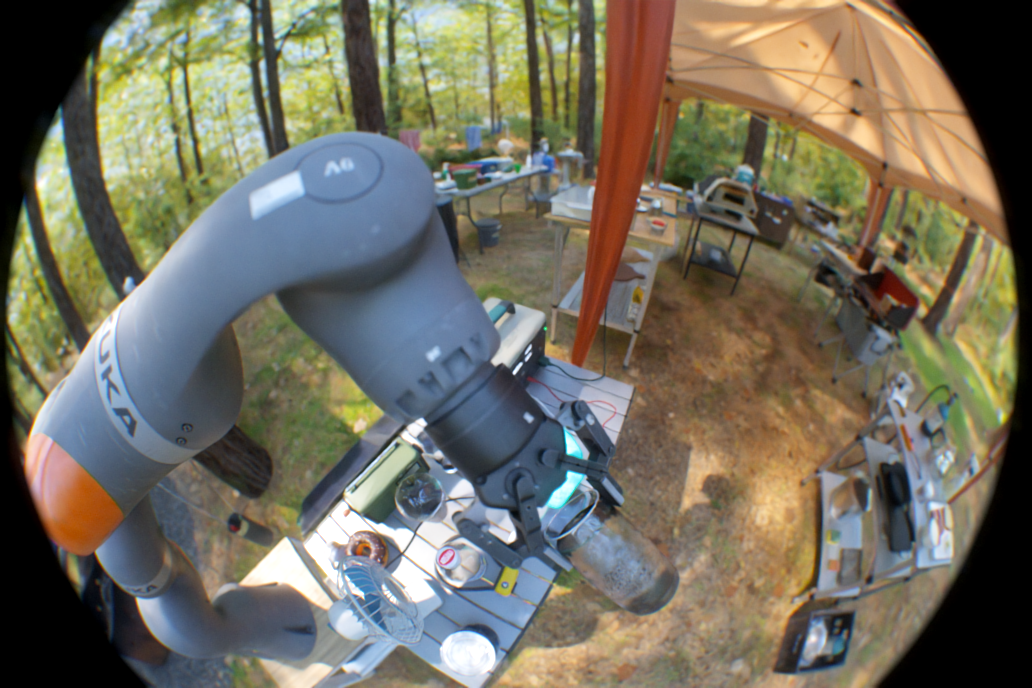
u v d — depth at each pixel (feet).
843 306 5.830
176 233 20.962
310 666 0.770
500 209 13.216
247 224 0.262
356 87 10.613
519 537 0.608
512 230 11.414
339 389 5.232
